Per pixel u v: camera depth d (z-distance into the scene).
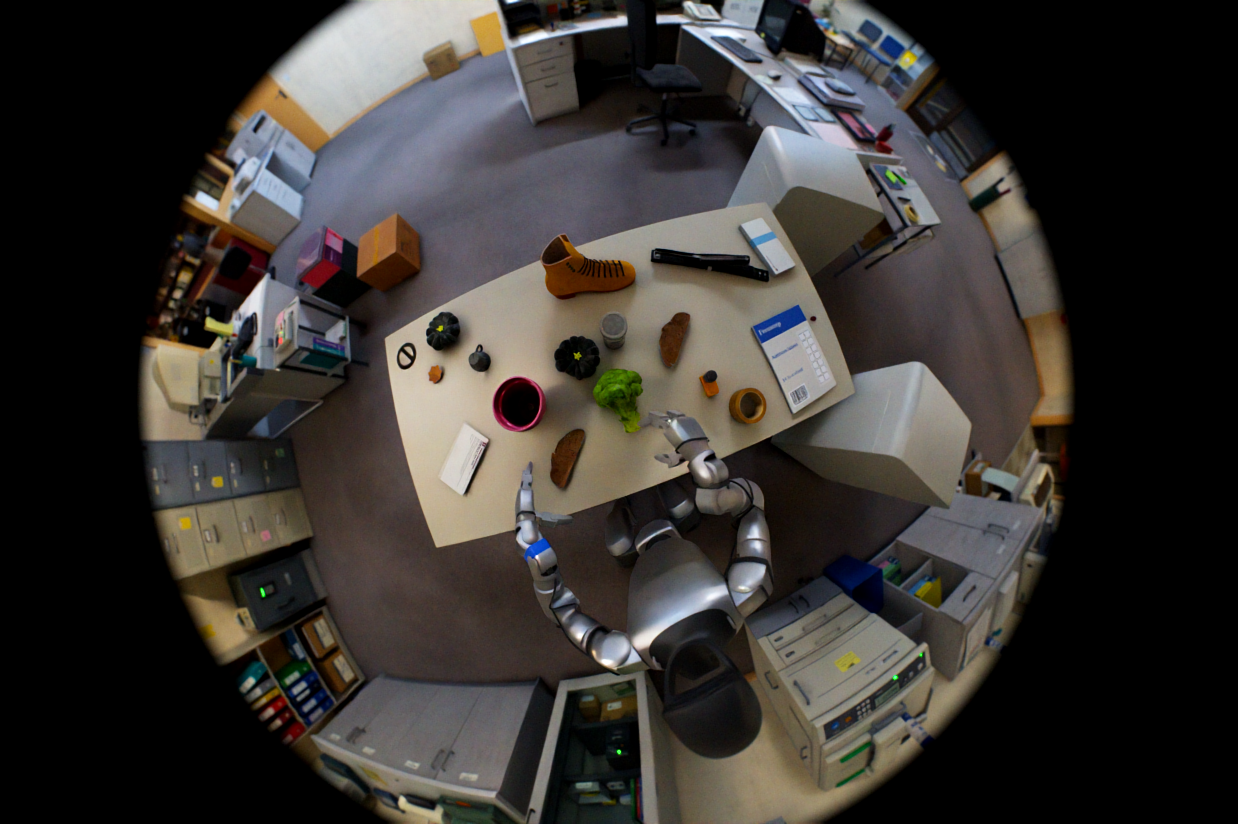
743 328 0.769
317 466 1.579
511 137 1.739
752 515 0.480
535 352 0.791
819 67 0.871
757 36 0.986
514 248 1.623
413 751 0.683
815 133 0.867
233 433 1.219
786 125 0.983
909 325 1.450
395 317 1.632
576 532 1.460
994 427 1.299
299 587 1.244
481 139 1.759
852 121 0.867
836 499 1.392
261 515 1.118
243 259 1.028
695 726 0.169
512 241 1.629
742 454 1.453
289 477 1.488
